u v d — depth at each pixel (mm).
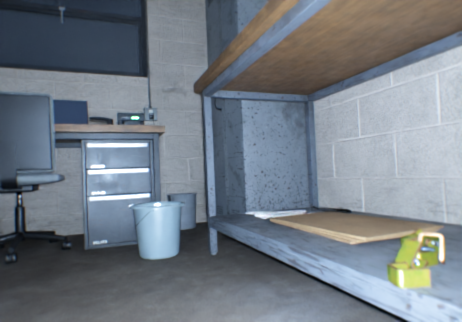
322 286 1108
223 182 2163
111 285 1212
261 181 1859
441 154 1204
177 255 1628
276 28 922
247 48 1113
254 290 1098
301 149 1965
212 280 1220
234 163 1966
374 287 610
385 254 764
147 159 1992
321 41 1081
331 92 1649
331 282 729
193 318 903
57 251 1838
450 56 1162
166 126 2666
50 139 1703
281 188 1904
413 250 605
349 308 925
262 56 1196
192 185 2726
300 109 1973
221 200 2213
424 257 652
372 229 973
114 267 1456
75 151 2412
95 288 1186
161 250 1551
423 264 614
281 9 856
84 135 1865
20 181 1695
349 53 1205
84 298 1090
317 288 1092
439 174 1213
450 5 875
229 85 1569
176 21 2730
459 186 1146
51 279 1317
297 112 1965
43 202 2323
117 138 1930
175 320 895
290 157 1935
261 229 1170
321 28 982
